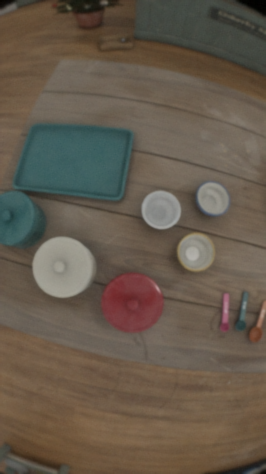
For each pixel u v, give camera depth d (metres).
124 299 0.533
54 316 0.621
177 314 0.623
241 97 0.704
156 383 1.351
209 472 1.212
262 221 0.652
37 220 0.580
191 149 0.675
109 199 0.638
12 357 1.363
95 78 0.707
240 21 1.025
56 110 0.691
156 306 0.531
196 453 1.264
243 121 0.691
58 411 1.320
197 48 1.614
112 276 0.634
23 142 0.678
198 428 1.301
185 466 1.242
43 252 0.544
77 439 1.289
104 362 1.367
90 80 0.706
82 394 1.339
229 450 1.256
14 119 1.552
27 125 0.685
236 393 1.334
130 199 0.657
